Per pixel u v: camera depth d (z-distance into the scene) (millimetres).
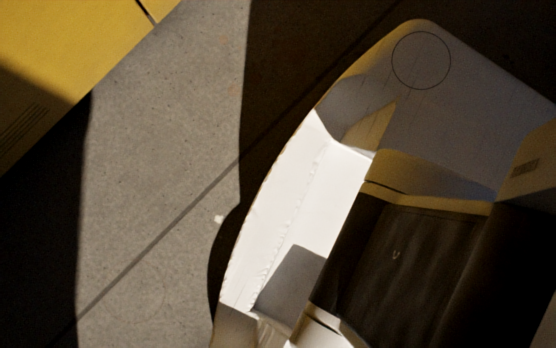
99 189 1476
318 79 1475
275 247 1139
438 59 1090
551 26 1468
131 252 1469
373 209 855
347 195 1162
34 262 1473
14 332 1467
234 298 1137
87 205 1476
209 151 1474
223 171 1472
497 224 470
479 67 1088
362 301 760
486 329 442
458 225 600
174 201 1471
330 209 1162
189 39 1486
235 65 1481
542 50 1466
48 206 1478
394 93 1092
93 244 1472
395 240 746
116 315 1464
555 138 403
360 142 1114
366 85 1097
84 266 1470
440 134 1085
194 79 1482
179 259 1466
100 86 1486
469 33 1472
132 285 1466
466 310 460
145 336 1460
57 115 1392
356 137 1124
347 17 1480
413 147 1085
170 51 1486
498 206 480
